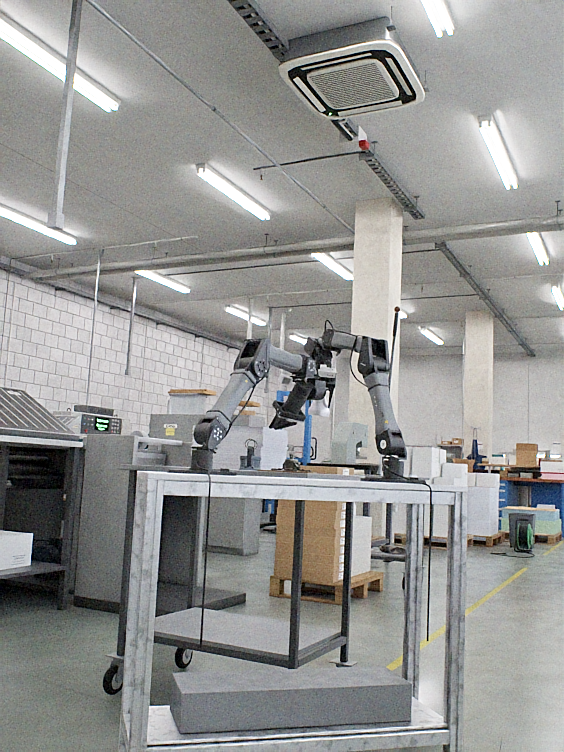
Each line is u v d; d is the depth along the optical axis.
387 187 7.808
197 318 15.894
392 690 1.980
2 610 3.855
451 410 18.775
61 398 12.772
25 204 9.214
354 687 1.951
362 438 6.872
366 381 2.257
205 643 2.435
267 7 5.037
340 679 2.011
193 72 5.928
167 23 5.274
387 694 1.975
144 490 1.874
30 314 12.147
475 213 8.798
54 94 6.383
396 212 8.552
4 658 2.936
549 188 7.928
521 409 17.997
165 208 9.141
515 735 2.324
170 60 5.764
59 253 11.164
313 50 5.225
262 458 2.589
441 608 4.550
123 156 7.633
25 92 6.367
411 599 2.246
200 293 13.575
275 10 5.067
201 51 5.618
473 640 3.684
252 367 2.120
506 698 2.720
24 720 2.251
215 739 1.793
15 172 8.185
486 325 13.785
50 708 2.374
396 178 7.685
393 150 7.195
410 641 2.229
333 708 1.928
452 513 2.040
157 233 10.151
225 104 6.435
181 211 9.223
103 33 5.431
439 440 18.806
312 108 5.878
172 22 5.259
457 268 10.706
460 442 18.089
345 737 1.871
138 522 2.037
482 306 13.534
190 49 5.597
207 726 1.829
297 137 7.014
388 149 7.178
